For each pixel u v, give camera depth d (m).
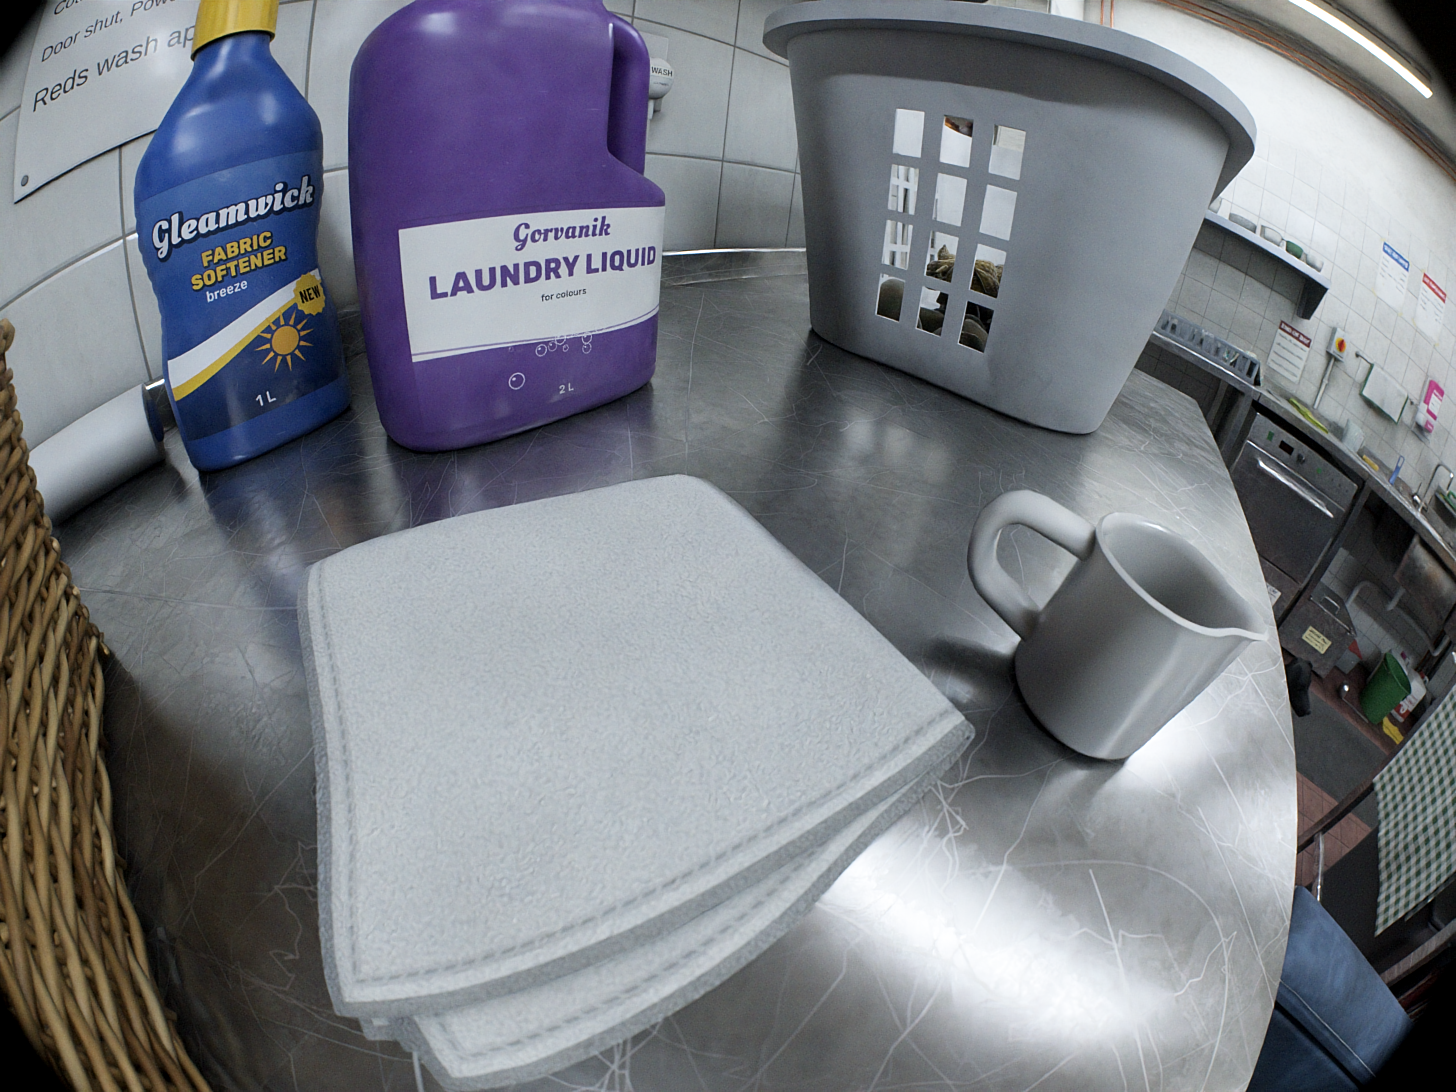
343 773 0.095
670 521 0.183
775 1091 0.061
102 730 0.077
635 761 0.112
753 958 0.080
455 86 0.134
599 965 0.076
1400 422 0.871
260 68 0.113
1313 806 0.770
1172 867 0.091
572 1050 0.061
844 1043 0.069
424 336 0.189
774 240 0.662
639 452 0.242
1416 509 0.844
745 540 0.177
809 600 0.155
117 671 0.099
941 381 0.359
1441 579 0.600
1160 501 0.269
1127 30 1.113
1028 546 0.211
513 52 0.138
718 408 0.289
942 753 0.111
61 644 0.066
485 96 0.144
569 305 0.226
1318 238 0.950
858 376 0.360
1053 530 0.131
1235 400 1.512
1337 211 0.792
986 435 0.305
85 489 0.150
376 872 0.079
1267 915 0.066
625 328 0.260
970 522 0.221
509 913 0.080
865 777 0.110
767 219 0.631
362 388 0.287
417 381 0.200
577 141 0.182
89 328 0.156
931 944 0.086
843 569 0.188
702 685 0.130
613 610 0.148
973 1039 0.066
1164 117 0.154
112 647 0.105
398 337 0.187
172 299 0.142
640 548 0.170
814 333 0.441
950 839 0.108
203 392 0.173
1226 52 0.804
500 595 0.148
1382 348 0.858
